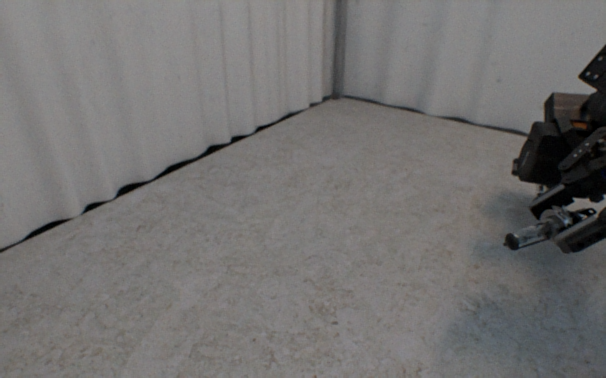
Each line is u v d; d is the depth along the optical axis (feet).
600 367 1.467
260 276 1.891
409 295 1.782
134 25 2.301
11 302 1.752
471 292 1.793
